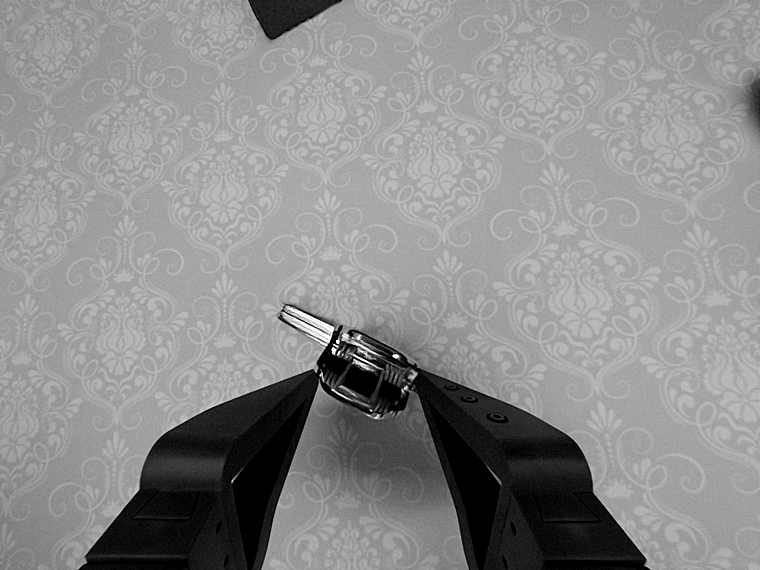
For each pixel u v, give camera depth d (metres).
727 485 0.152
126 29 0.236
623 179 0.181
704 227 0.172
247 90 0.216
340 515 0.167
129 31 0.235
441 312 0.179
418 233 0.188
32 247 0.213
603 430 0.161
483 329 0.175
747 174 0.174
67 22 0.243
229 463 0.062
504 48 0.202
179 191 0.209
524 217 0.183
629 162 0.182
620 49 0.194
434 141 0.196
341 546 0.164
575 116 0.190
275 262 0.194
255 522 0.081
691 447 0.156
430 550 0.160
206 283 0.196
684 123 0.182
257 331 0.188
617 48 0.194
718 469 0.153
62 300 0.204
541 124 0.191
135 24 0.236
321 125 0.206
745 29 0.188
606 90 0.190
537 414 0.165
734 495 0.151
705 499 0.152
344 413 0.175
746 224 0.170
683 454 0.156
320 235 0.194
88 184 0.217
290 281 0.191
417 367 0.118
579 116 0.189
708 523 0.150
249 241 0.198
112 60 0.232
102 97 0.228
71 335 0.199
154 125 0.219
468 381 0.171
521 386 0.168
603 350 0.167
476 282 0.179
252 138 0.210
